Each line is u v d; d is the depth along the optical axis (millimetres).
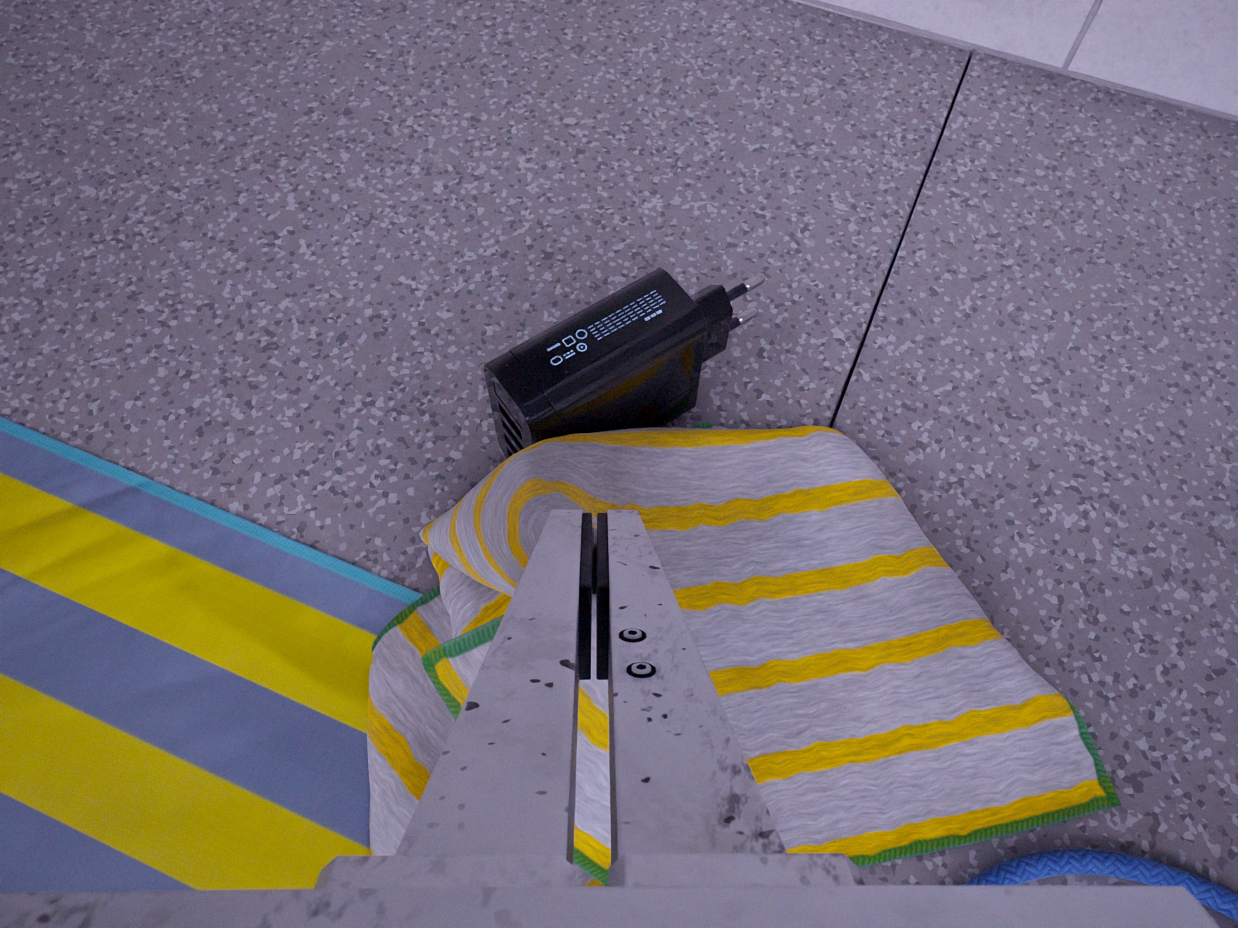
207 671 299
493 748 107
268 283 372
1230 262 385
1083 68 432
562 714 114
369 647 303
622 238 386
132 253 378
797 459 323
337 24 443
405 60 433
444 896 64
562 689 119
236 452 337
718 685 294
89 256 377
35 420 341
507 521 230
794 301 372
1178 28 402
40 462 332
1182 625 313
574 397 285
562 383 283
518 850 91
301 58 432
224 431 341
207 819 278
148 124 411
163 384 349
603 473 287
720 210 394
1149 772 290
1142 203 399
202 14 445
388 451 338
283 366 354
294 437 340
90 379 350
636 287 301
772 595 307
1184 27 401
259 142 407
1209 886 269
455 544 279
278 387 350
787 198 398
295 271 375
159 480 331
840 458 322
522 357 287
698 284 376
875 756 289
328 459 336
